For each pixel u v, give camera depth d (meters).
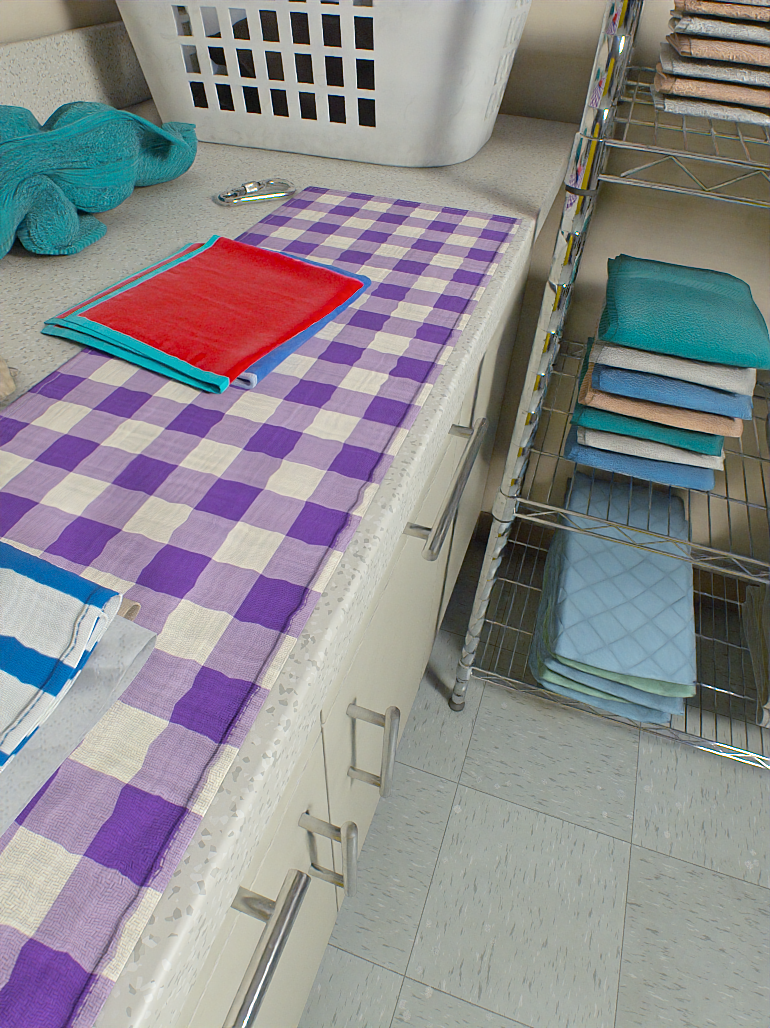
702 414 0.733
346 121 0.648
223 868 0.185
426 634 0.975
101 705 0.207
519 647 1.289
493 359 0.857
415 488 0.330
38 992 0.156
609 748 1.137
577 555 1.070
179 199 0.581
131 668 0.220
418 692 1.208
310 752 0.414
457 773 1.096
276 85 0.642
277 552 0.269
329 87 0.626
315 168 0.660
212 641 0.236
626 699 0.956
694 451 0.779
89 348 0.382
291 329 0.380
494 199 0.607
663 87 0.550
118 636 0.219
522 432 0.710
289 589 0.255
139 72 0.849
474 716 1.176
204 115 0.695
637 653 0.932
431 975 0.879
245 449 0.317
